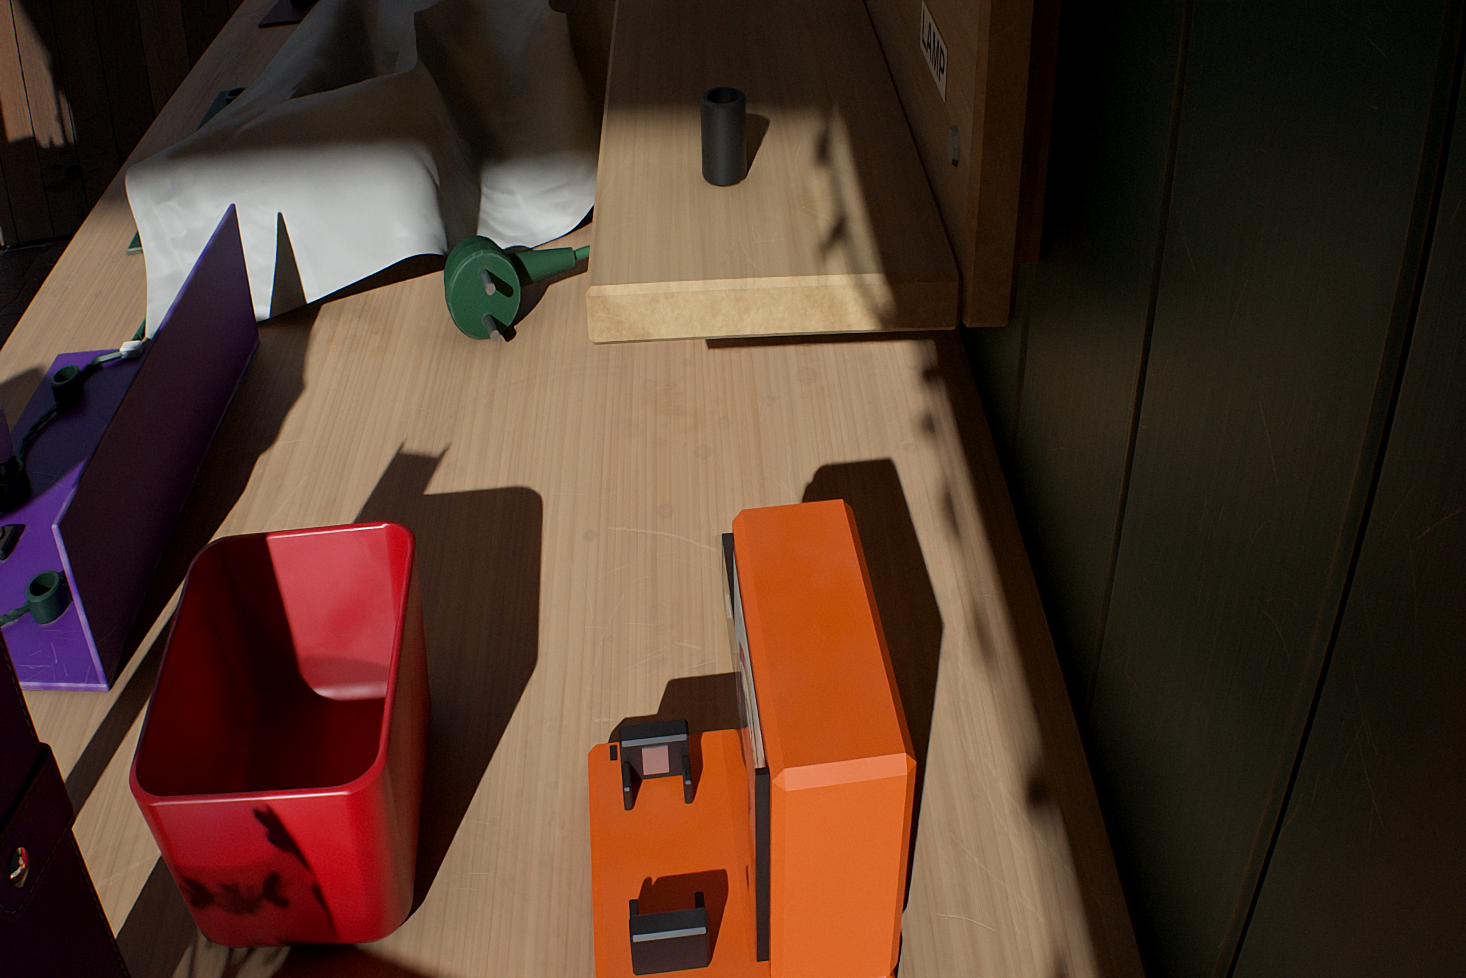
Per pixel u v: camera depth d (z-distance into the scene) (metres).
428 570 0.482
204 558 0.392
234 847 0.330
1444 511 0.200
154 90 2.664
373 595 0.411
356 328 0.609
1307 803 0.257
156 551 0.480
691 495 0.512
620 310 0.414
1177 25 0.313
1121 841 0.386
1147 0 0.334
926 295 0.418
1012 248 0.411
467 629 0.459
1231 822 0.298
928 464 0.525
